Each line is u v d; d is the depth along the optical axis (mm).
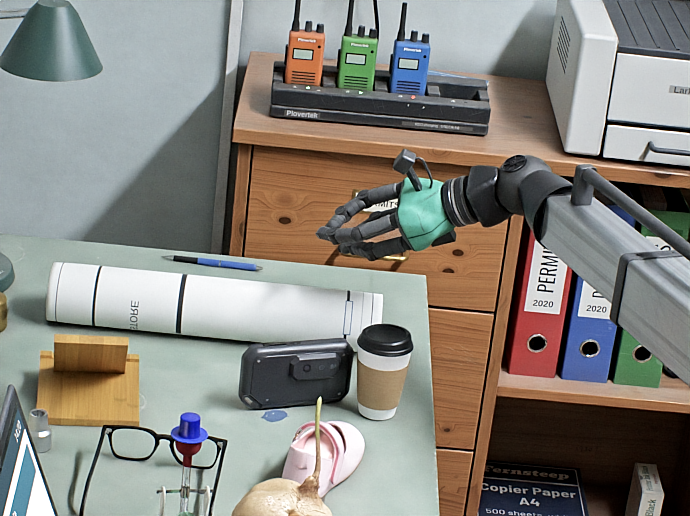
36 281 2456
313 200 2874
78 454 2050
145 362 2273
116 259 2549
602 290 1987
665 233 1907
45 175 3308
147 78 3231
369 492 2039
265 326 2317
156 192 3318
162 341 2331
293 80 2877
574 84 2789
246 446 2106
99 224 3345
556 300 2998
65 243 2581
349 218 2286
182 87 3237
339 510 1998
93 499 1966
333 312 2319
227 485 2022
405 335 2170
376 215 2306
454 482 3072
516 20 3177
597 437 3463
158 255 2576
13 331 2313
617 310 1941
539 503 3316
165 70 3225
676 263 1924
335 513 1991
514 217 2879
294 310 2317
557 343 3029
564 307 3003
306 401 2202
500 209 2204
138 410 2131
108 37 3202
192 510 1967
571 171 2825
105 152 3289
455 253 2905
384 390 2168
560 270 2976
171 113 3257
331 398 2214
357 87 2884
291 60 2864
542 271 2978
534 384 3028
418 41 2875
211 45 3205
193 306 2312
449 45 3198
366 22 3184
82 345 2083
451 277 2922
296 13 2847
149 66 3223
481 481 3071
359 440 2093
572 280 3037
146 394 2197
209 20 3187
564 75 2903
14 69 2206
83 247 2575
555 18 3085
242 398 2173
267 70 3085
